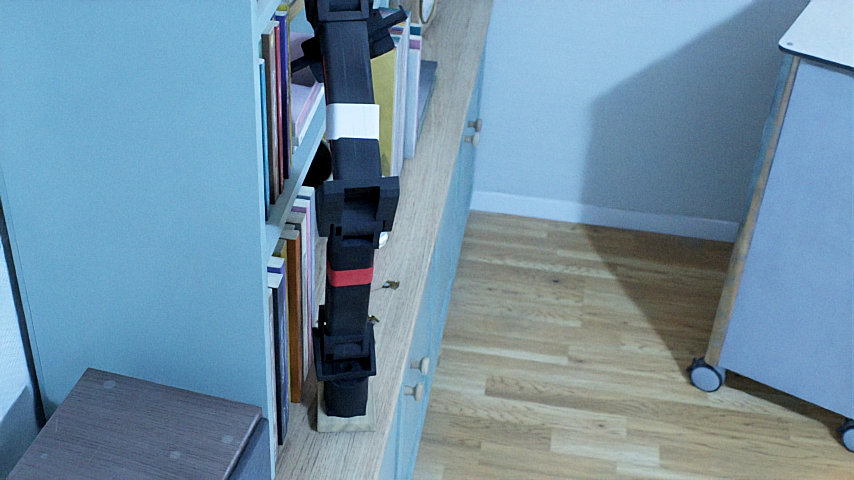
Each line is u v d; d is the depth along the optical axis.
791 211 2.302
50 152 1.257
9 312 1.398
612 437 2.521
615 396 2.624
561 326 2.813
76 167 1.263
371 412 1.608
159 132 1.218
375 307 1.819
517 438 2.507
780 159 2.259
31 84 1.209
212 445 1.277
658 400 2.619
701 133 2.958
